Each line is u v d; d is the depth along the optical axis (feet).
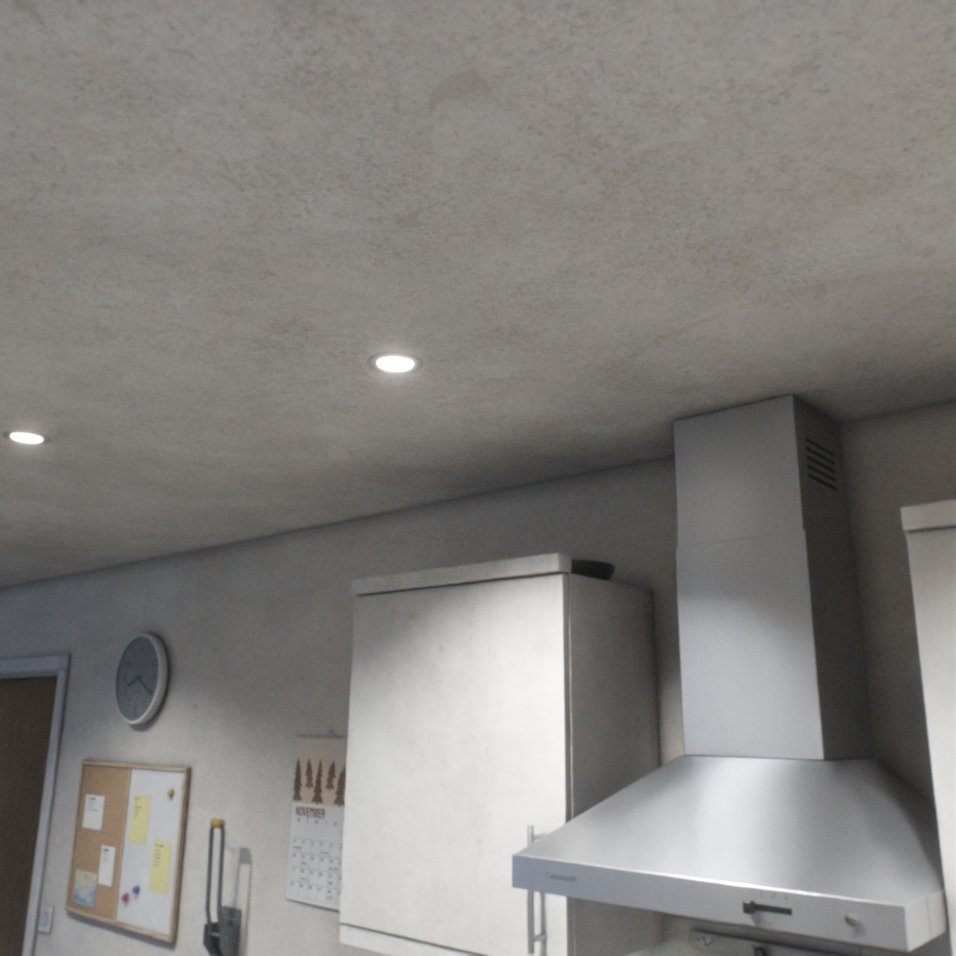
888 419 5.478
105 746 10.680
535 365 4.780
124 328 4.380
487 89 2.690
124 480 7.212
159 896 9.299
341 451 6.361
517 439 6.044
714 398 5.237
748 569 5.078
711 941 5.443
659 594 6.261
